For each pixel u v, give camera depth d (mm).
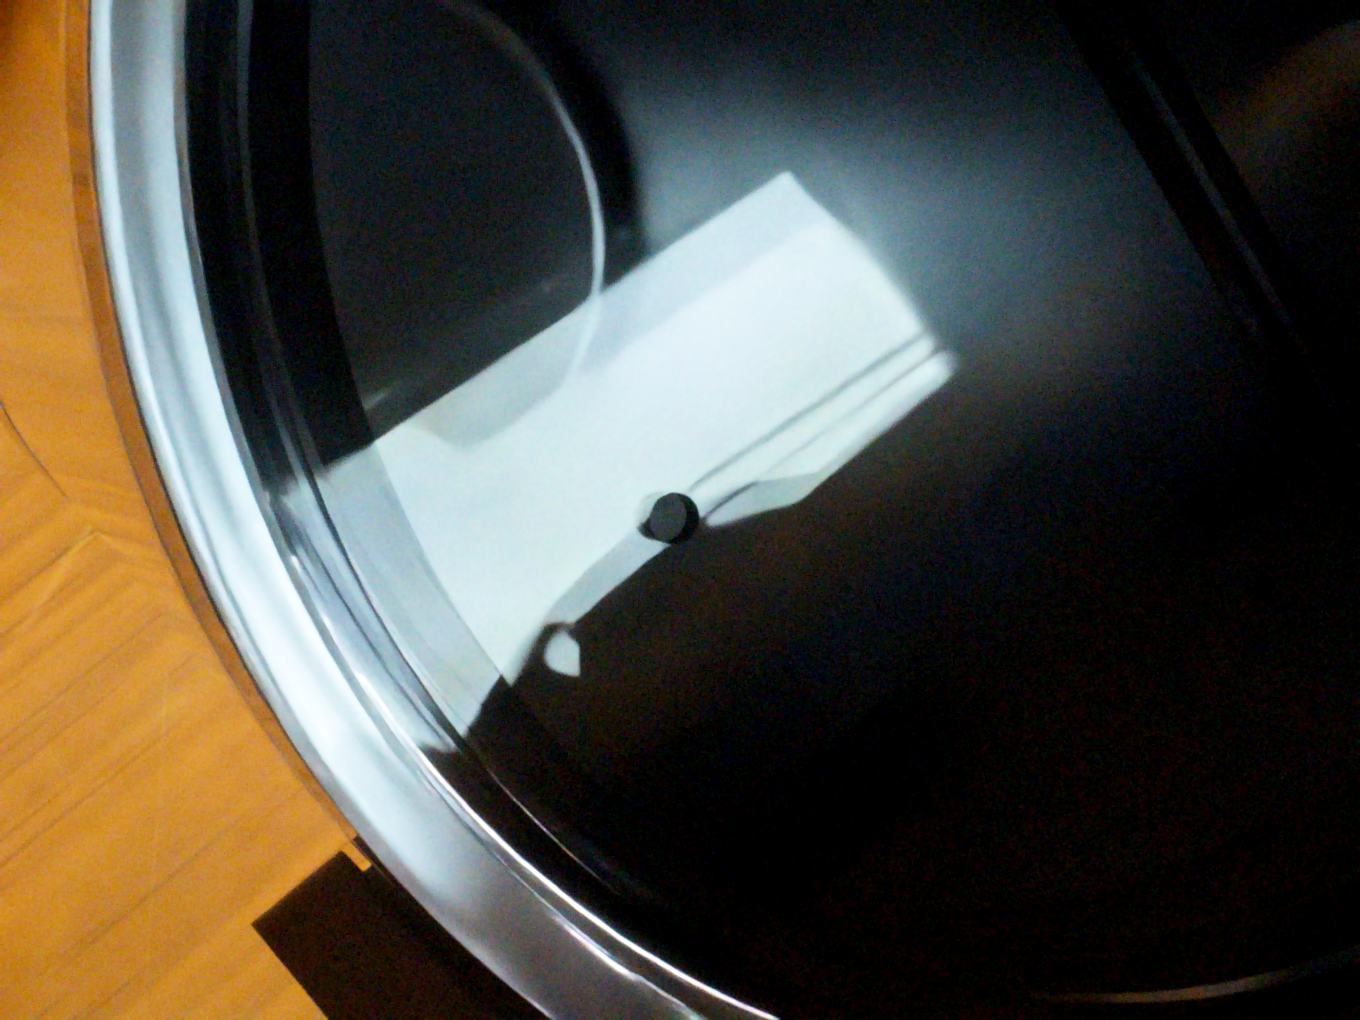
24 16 128
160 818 345
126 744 345
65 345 110
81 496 152
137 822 344
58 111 95
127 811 343
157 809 345
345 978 104
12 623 342
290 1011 346
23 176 121
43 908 339
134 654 346
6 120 139
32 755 341
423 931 106
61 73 94
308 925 108
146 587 133
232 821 347
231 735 349
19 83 126
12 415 222
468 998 100
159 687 347
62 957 339
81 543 346
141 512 98
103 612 346
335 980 104
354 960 105
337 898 108
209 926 345
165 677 347
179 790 346
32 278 123
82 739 343
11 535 344
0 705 341
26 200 120
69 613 345
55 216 101
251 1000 345
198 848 346
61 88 94
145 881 343
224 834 347
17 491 345
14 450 345
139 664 346
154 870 344
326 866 111
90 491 134
